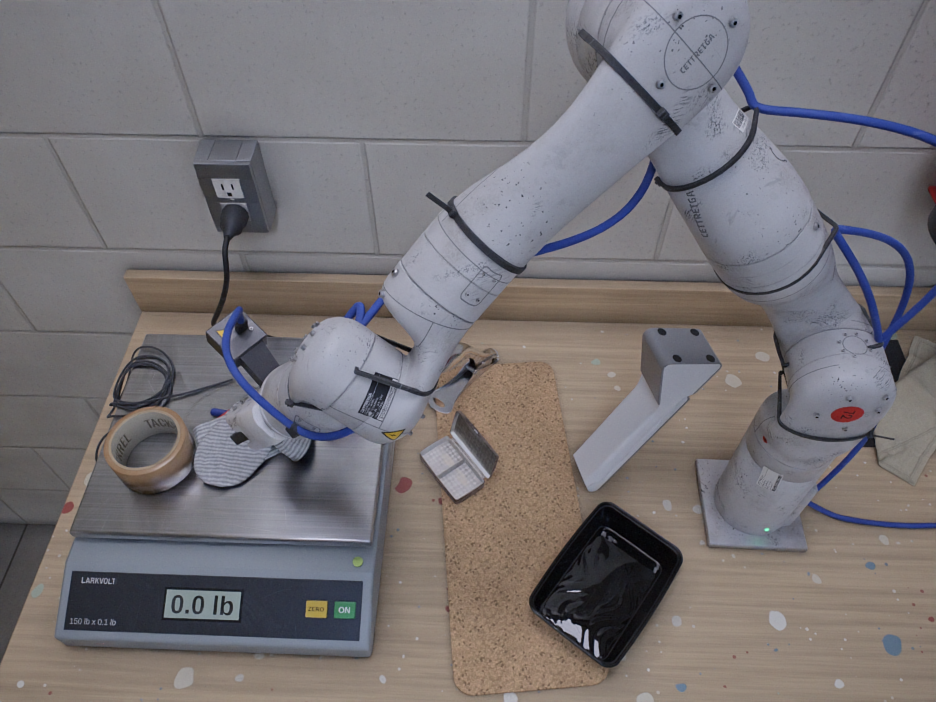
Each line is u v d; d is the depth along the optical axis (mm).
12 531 1902
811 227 570
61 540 937
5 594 1801
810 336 716
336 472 892
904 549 922
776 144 905
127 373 1099
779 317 709
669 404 850
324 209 1017
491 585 894
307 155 945
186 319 1163
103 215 1042
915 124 875
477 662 839
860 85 838
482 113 886
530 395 1064
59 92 885
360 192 991
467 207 488
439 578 904
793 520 918
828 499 965
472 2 779
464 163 946
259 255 1094
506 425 1033
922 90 840
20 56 849
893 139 893
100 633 828
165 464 845
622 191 972
